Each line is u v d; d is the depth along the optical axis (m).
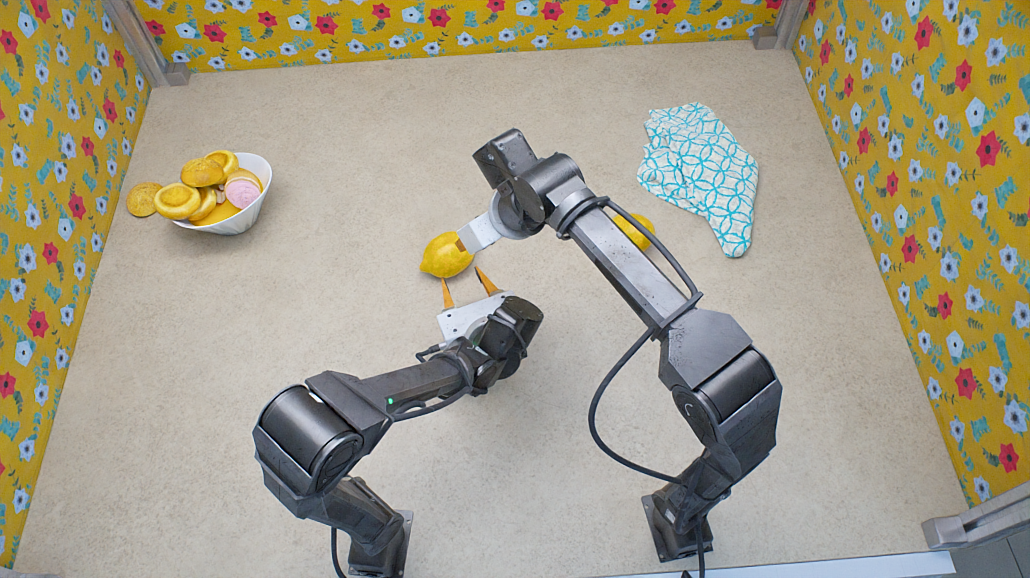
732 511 1.005
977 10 0.912
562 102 1.441
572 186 0.723
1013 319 0.885
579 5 1.433
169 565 0.986
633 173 1.337
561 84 1.469
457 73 1.495
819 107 1.397
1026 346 0.864
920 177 1.070
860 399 1.087
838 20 1.292
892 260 1.166
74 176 1.203
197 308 1.208
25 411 1.041
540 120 1.416
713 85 1.456
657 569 0.967
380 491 1.035
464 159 1.368
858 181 1.262
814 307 1.175
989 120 0.906
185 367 1.149
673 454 1.051
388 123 1.424
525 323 0.904
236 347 1.166
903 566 0.960
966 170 0.960
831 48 1.328
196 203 1.201
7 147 1.036
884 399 1.086
